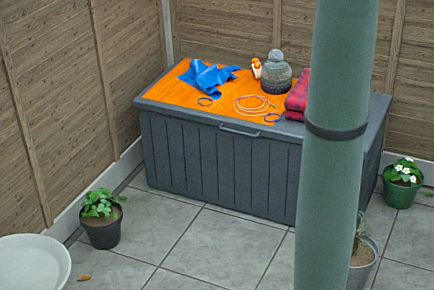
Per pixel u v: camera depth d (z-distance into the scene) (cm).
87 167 297.1
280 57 284.9
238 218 303.0
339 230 134.7
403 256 279.1
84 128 287.2
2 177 242.8
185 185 310.8
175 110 283.7
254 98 289.7
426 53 283.8
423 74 290.1
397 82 298.0
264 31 313.2
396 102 304.1
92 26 274.2
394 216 301.9
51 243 216.1
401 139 314.3
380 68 297.6
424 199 312.0
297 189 280.9
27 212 262.5
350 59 110.8
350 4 105.1
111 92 301.7
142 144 308.4
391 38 286.4
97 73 286.6
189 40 335.9
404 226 295.8
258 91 295.2
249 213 302.7
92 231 275.4
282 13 303.2
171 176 311.5
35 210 267.2
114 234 282.1
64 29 257.4
